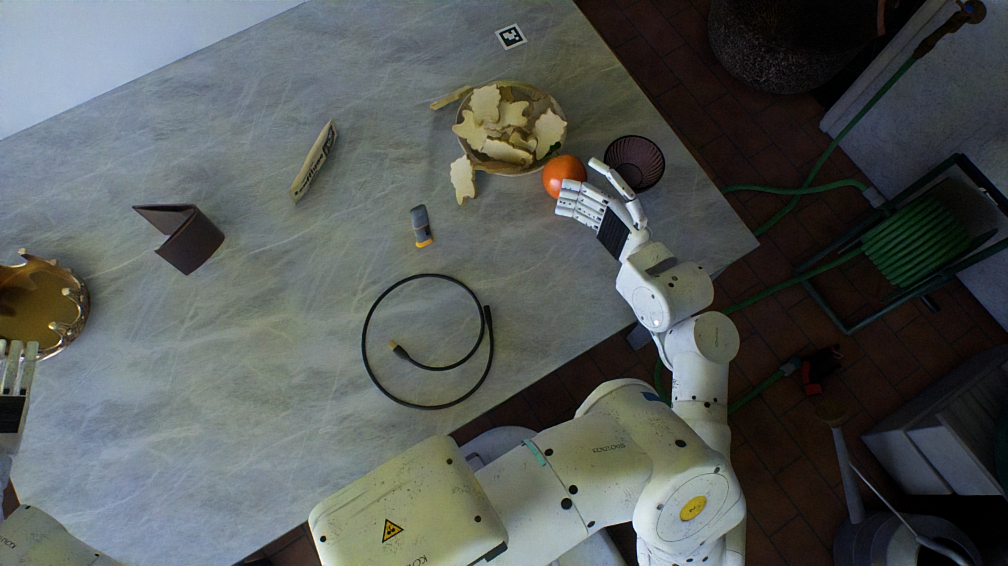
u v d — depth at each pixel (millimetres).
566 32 1299
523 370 1091
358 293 1126
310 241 1153
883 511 1735
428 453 494
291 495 1023
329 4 1308
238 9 1237
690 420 898
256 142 1210
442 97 1248
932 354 1944
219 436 1048
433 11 1308
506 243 1160
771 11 2306
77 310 1101
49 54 1109
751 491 1813
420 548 445
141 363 1081
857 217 2075
